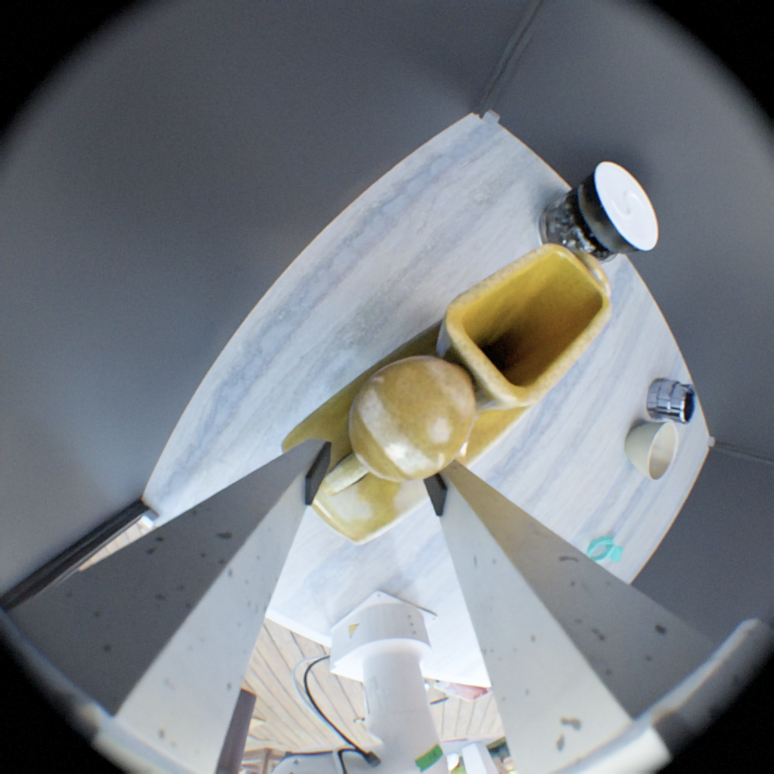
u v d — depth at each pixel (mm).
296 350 300
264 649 1085
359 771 93
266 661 1094
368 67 112
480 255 314
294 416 306
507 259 319
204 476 298
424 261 308
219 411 295
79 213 54
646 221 204
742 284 171
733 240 149
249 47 53
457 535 56
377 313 307
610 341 347
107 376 132
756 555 167
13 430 60
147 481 282
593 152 236
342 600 332
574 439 351
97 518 185
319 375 305
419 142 278
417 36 100
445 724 1355
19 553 64
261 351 296
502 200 312
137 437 211
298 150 149
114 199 67
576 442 352
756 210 92
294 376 302
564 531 365
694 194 160
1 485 52
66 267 63
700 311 275
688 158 131
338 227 293
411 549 335
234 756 527
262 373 298
